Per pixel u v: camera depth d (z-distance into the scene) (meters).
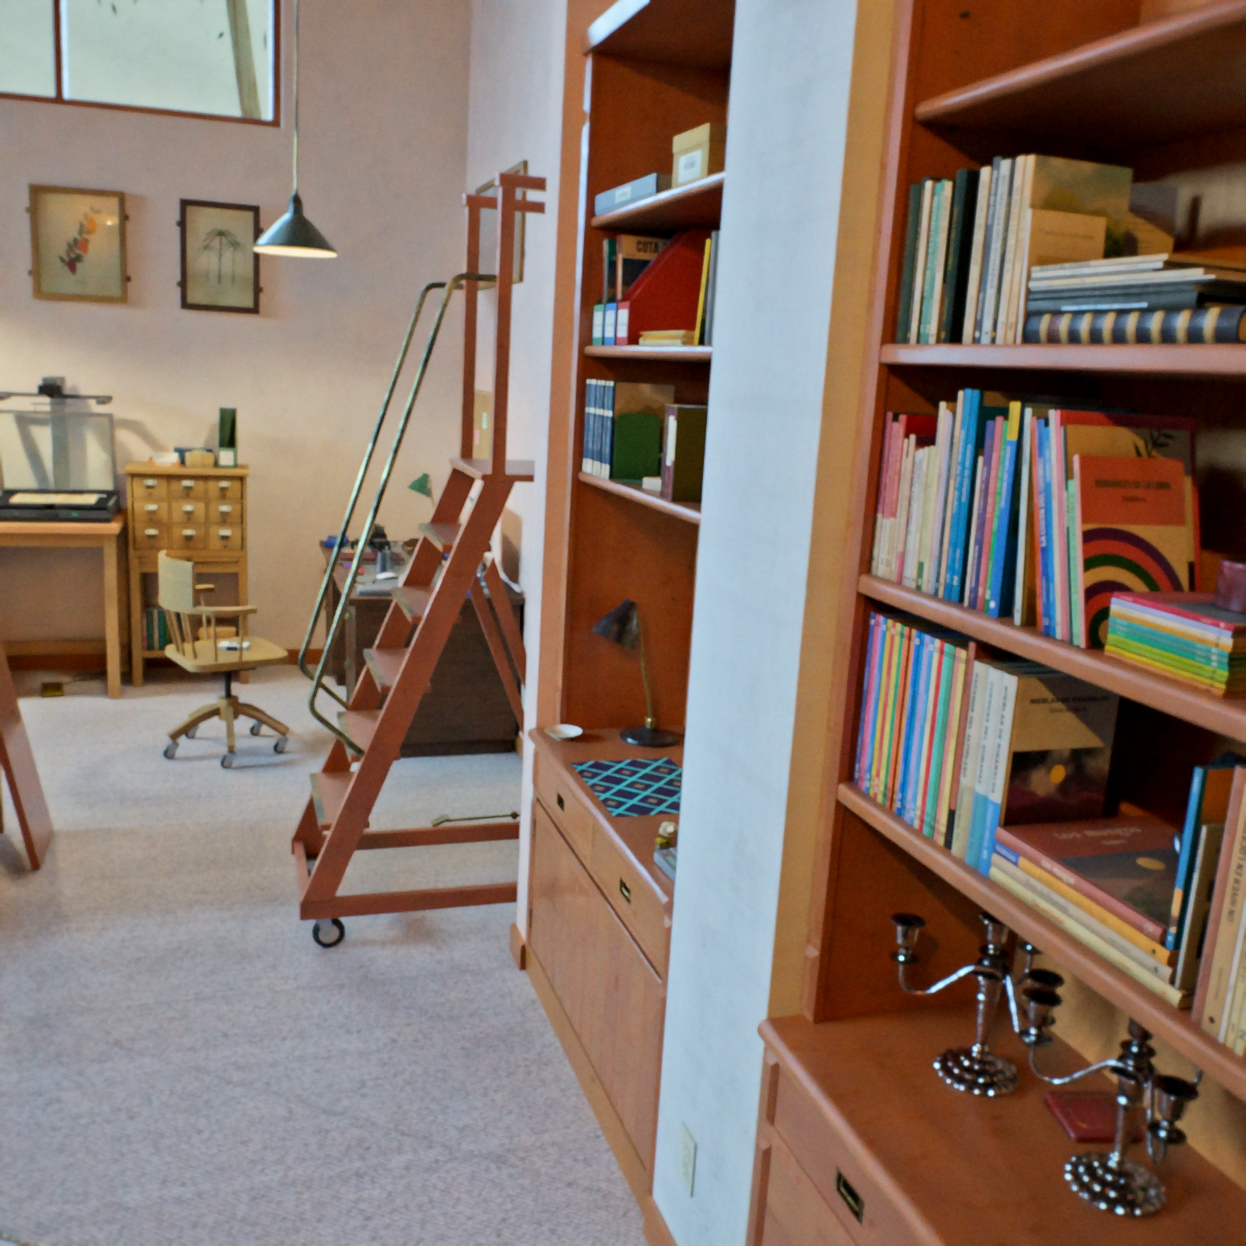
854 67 1.651
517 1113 2.900
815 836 1.910
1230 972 1.141
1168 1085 1.404
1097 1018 1.843
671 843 2.594
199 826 4.520
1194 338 1.177
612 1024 2.763
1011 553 1.478
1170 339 1.208
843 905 1.903
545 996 3.357
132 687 6.284
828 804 1.855
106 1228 2.432
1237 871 1.132
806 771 1.878
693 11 2.645
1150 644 1.239
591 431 3.179
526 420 5.379
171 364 6.393
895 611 1.814
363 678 3.963
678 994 2.342
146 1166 2.627
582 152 3.081
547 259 3.227
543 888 3.365
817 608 1.820
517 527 5.574
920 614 1.615
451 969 3.571
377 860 4.312
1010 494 1.462
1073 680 1.486
